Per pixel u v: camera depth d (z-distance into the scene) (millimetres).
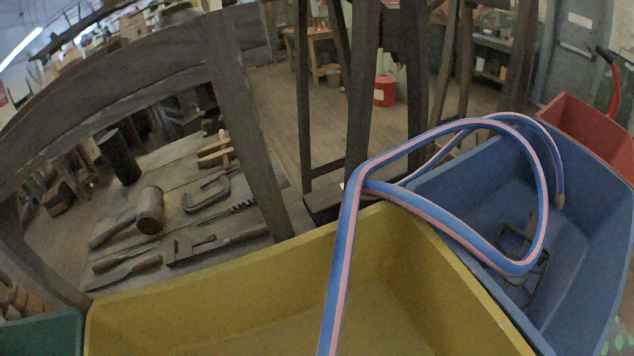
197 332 218
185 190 619
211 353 222
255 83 3941
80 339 107
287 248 196
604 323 66
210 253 447
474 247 162
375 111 2526
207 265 424
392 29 738
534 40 760
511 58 823
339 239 185
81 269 1183
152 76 186
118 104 180
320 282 243
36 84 3074
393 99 2552
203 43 194
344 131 2261
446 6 3136
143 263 402
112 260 410
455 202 299
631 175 170
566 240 252
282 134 2358
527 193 352
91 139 1961
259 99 3252
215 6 2035
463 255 164
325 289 256
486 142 276
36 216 1779
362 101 559
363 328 242
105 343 128
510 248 280
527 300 210
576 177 253
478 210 349
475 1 794
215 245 444
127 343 159
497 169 326
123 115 189
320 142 2157
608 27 881
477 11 2651
